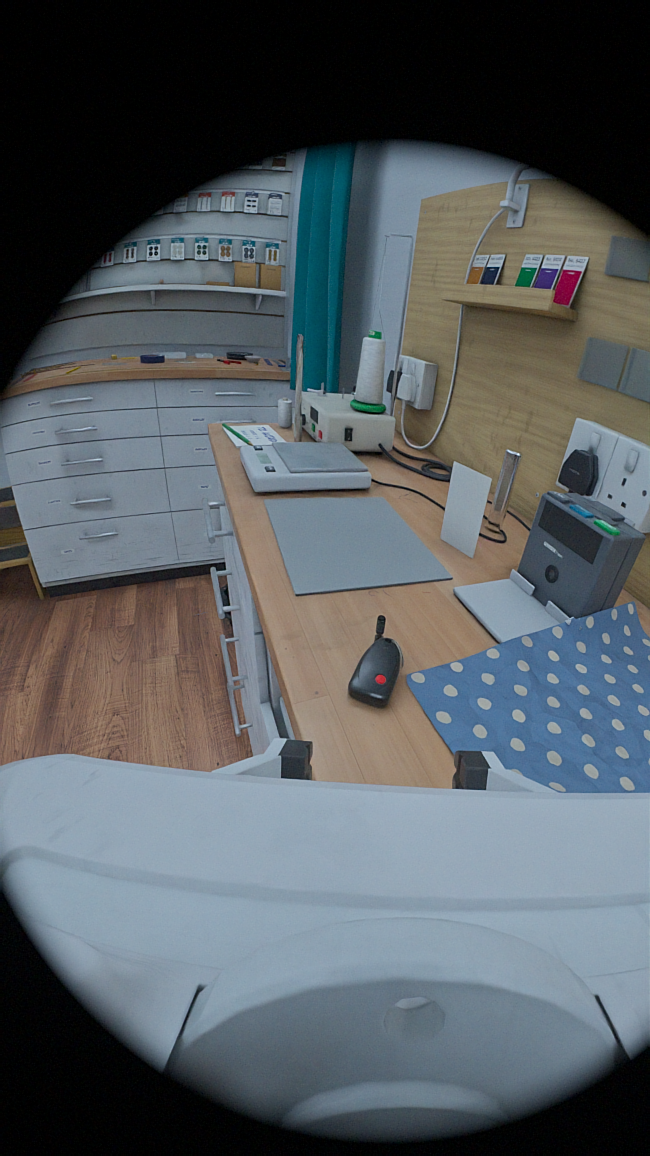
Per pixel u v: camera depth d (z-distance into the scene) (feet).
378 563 1.504
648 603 1.589
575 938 0.190
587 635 1.295
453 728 0.956
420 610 1.326
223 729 4.428
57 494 4.791
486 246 2.012
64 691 4.412
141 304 5.129
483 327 2.178
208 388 4.992
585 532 1.206
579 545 1.234
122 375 4.392
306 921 0.194
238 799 0.281
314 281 3.753
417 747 0.906
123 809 0.251
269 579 1.333
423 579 1.463
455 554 1.680
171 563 6.084
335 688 1.006
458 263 2.248
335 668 1.060
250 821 0.258
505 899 0.209
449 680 1.081
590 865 0.235
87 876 0.199
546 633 1.258
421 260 2.573
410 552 1.611
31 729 3.943
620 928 0.195
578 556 1.247
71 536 5.164
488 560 1.683
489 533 1.906
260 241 5.343
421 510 1.999
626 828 0.274
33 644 4.865
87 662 4.811
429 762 0.881
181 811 0.259
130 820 0.241
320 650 1.105
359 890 0.208
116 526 5.399
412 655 1.146
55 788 0.259
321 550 1.515
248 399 5.296
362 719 0.944
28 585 5.760
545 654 1.213
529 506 2.117
